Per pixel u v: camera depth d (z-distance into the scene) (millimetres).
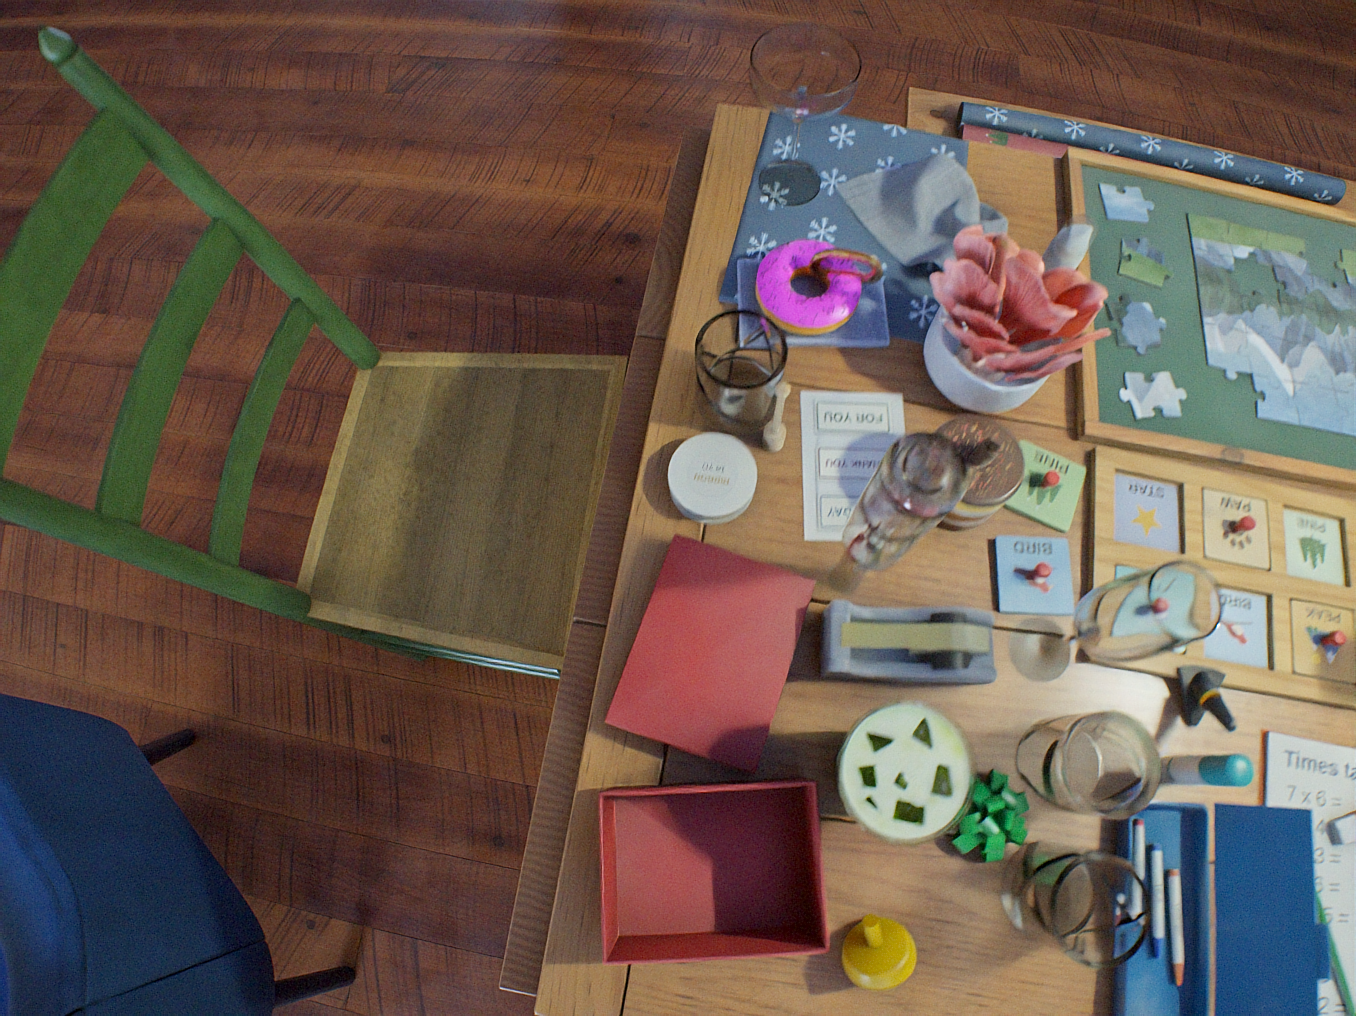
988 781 583
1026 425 693
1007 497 589
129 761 1017
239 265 1665
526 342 1589
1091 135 1163
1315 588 628
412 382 1039
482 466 997
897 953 507
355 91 1854
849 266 699
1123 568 633
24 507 539
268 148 1790
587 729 601
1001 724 602
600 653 660
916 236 753
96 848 791
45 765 822
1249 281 745
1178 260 751
